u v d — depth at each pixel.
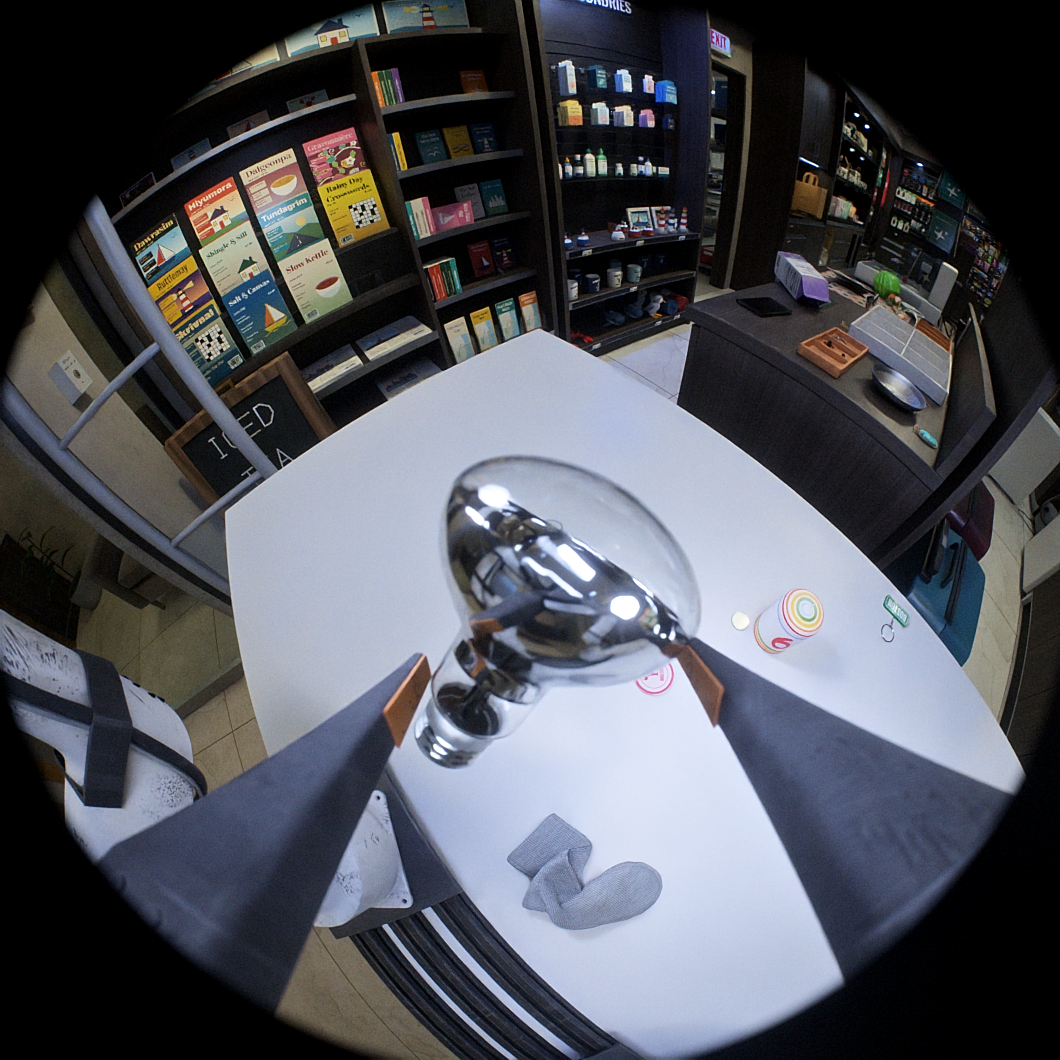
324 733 0.066
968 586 0.405
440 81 0.674
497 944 0.195
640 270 1.745
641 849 0.256
